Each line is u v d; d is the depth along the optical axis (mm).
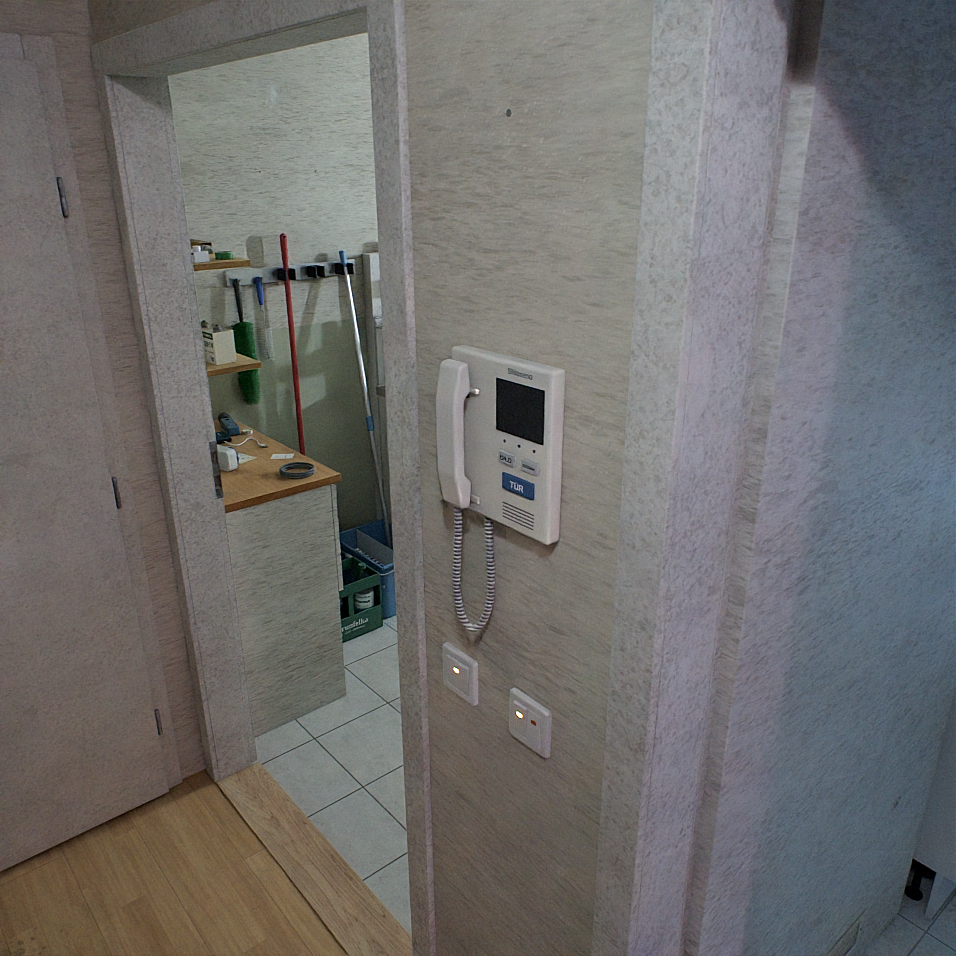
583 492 983
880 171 960
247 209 3095
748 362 891
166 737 2471
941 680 1738
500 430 1032
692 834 1171
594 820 1124
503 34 903
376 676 3076
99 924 2080
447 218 1053
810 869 1525
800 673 1230
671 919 1175
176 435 2155
